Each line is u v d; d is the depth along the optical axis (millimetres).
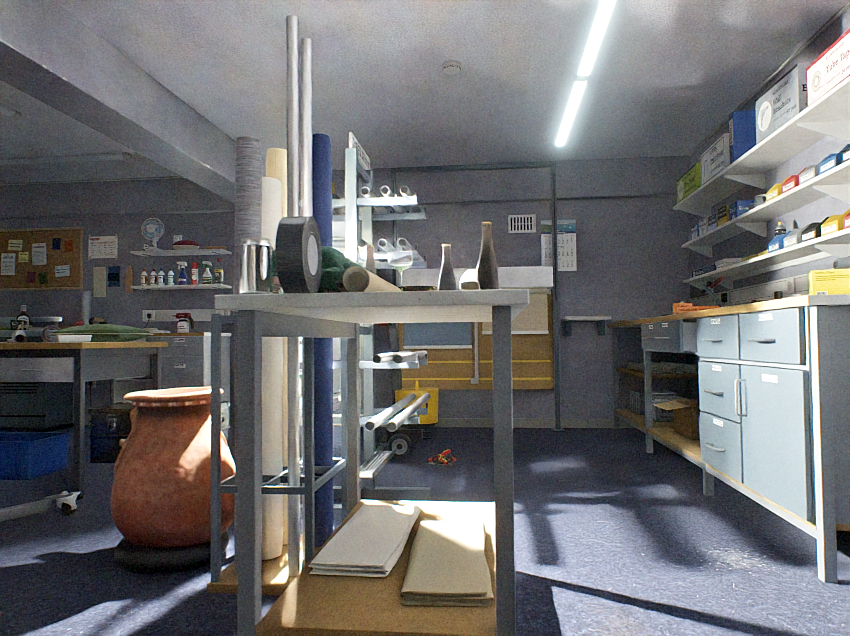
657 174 5228
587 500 2907
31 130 4441
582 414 5312
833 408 1955
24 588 1924
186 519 2011
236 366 1949
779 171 3587
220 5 2823
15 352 3080
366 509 1856
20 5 2573
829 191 2862
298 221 1135
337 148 4925
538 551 2212
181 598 1836
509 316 1145
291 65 1976
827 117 2815
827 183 2833
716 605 1750
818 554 1935
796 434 2013
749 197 4010
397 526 1689
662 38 3176
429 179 5444
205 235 5744
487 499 2944
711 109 4168
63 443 3743
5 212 5891
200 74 3545
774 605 1746
